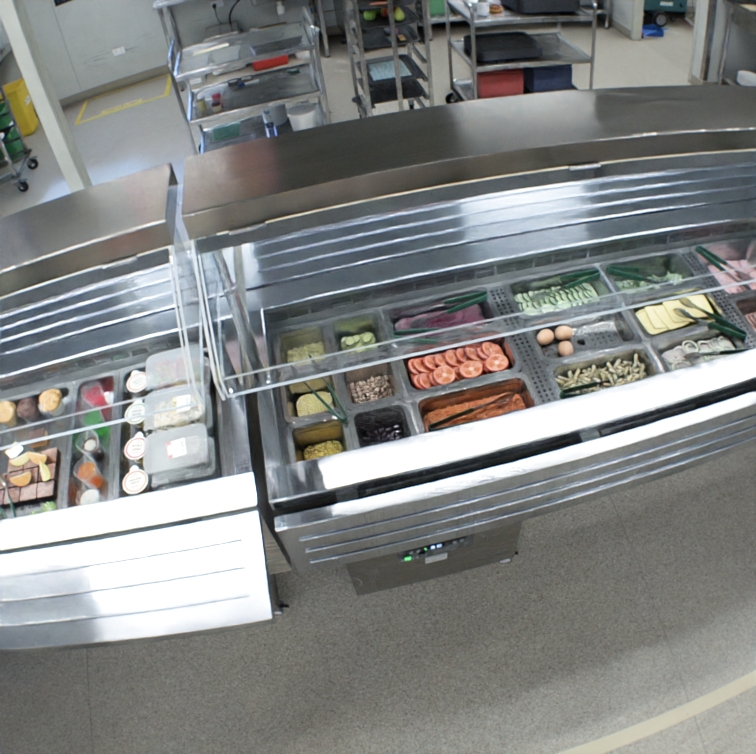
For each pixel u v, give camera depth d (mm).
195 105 3642
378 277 1864
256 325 1797
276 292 1875
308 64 3823
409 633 2025
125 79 5381
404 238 1959
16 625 1270
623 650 1868
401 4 3173
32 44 2380
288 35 3265
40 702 1927
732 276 1883
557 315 1812
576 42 4964
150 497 1472
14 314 1999
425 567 1989
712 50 3950
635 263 1946
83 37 4913
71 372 1865
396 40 3322
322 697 1909
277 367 1807
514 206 2019
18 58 2357
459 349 1802
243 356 1805
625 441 1458
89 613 1286
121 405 1798
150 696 1944
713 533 2075
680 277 1929
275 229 1157
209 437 1734
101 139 4686
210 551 1366
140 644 2076
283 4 4906
